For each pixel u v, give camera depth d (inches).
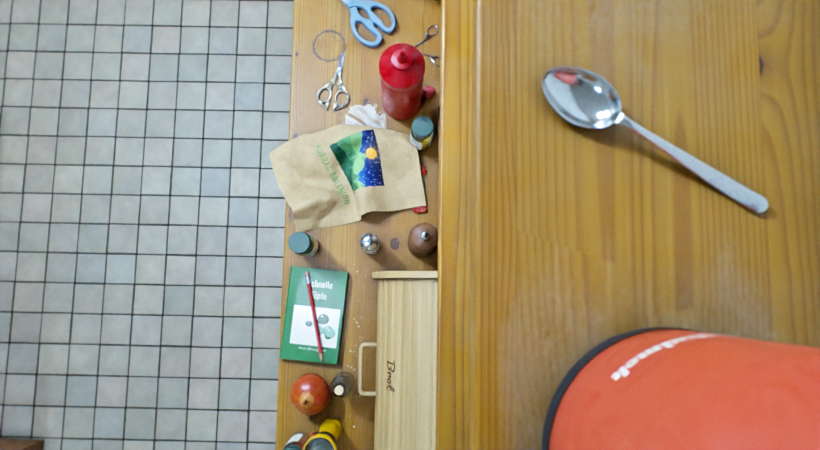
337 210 42.99
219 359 75.51
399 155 42.72
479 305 11.68
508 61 12.23
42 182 78.21
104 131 78.93
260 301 76.30
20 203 77.91
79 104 79.36
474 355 11.63
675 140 12.03
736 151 12.00
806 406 6.03
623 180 11.94
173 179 78.15
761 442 5.96
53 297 76.51
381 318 39.21
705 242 11.79
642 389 8.30
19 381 75.35
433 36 44.78
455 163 23.63
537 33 12.30
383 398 38.00
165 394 75.06
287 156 43.45
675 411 7.15
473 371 11.65
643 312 11.65
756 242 11.79
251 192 77.89
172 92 79.47
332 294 42.03
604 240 11.81
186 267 76.84
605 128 12.07
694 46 12.25
